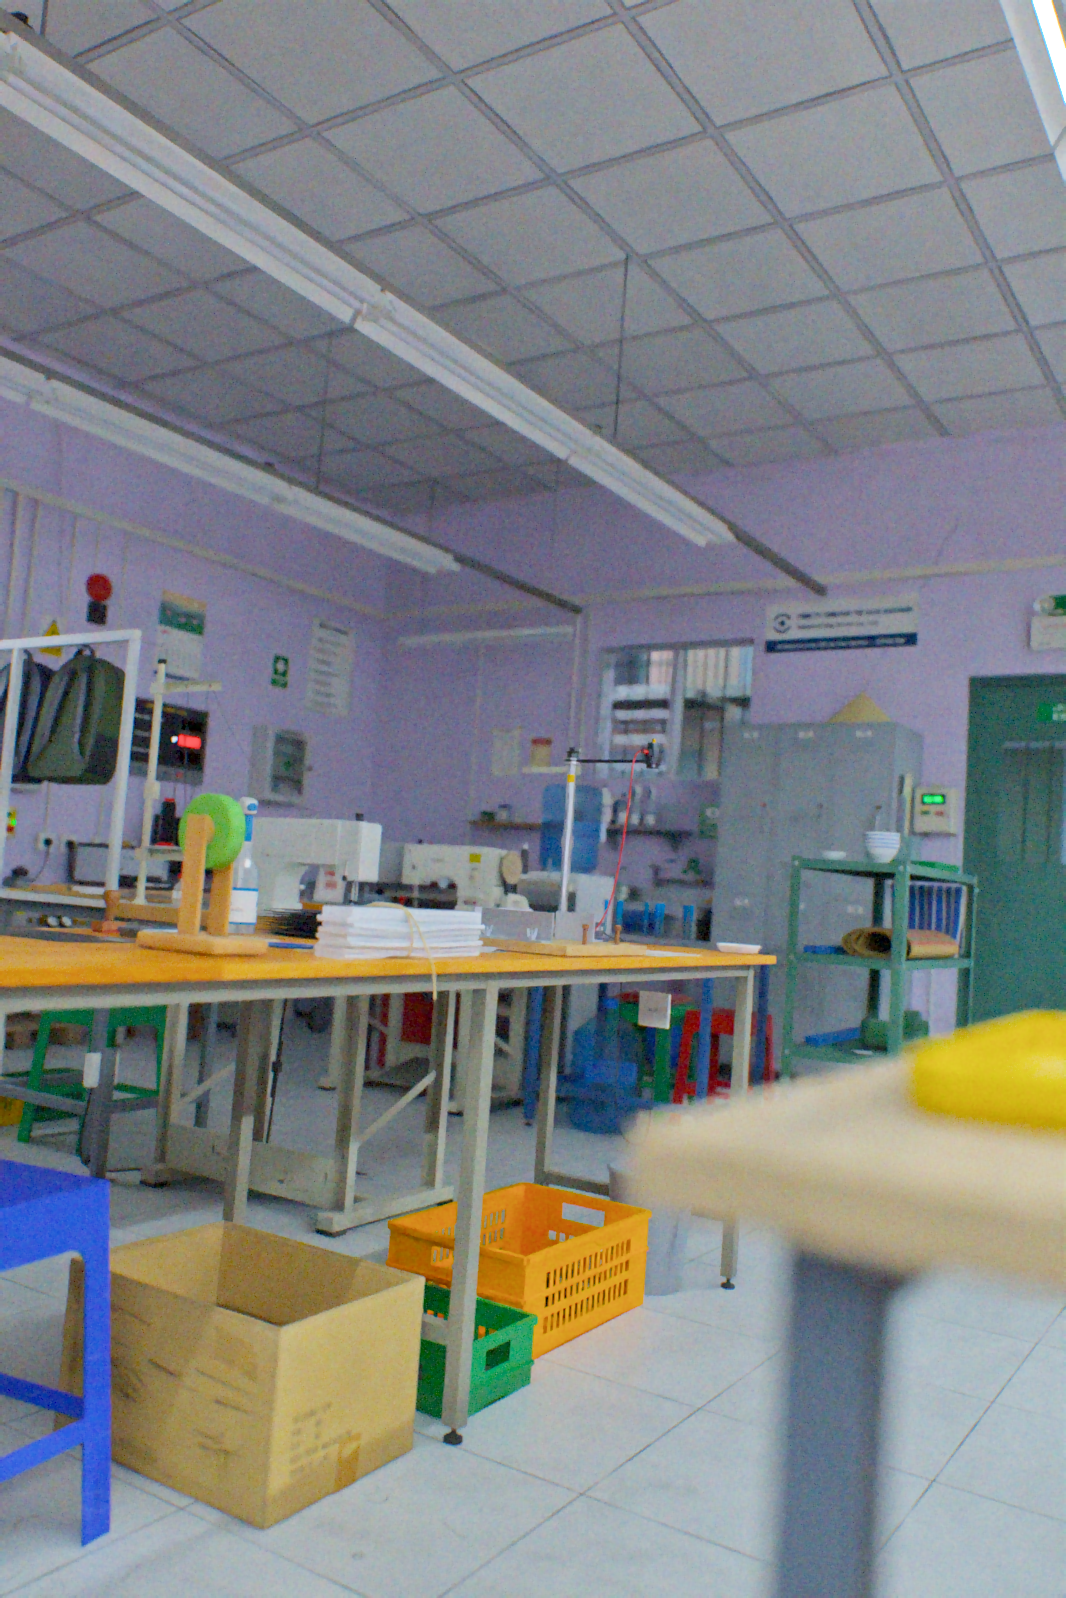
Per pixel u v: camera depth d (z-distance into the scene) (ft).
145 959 4.804
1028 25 7.420
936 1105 1.442
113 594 21.338
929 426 20.573
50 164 14.600
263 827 11.927
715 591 22.899
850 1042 14.079
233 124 13.571
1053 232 14.577
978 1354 8.238
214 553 23.103
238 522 23.722
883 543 21.371
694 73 12.217
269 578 24.296
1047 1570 5.533
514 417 14.067
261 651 24.282
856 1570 1.206
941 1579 5.396
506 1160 13.151
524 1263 7.482
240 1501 5.479
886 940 14.209
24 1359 7.079
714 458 22.734
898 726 19.495
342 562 26.204
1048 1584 5.416
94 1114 11.773
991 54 11.662
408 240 15.767
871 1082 1.736
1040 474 20.077
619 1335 8.130
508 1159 13.207
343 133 13.597
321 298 11.422
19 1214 4.945
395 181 14.459
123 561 21.502
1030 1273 1.058
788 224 14.778
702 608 23.118
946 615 20.661
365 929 5.690
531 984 6.885
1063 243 14.797
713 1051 16.633
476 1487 5.936
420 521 27.030
